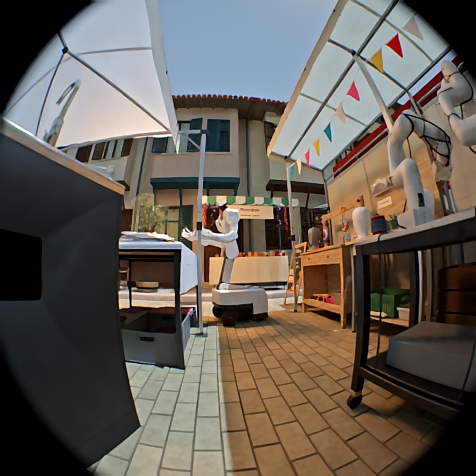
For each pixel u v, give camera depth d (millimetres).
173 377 903
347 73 1326
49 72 791
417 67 857
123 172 5279
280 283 6089
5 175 161
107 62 1048
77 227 396
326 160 2807
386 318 1162
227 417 602
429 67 754
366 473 205
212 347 1422
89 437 233
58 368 253
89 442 221
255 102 5931
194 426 531
